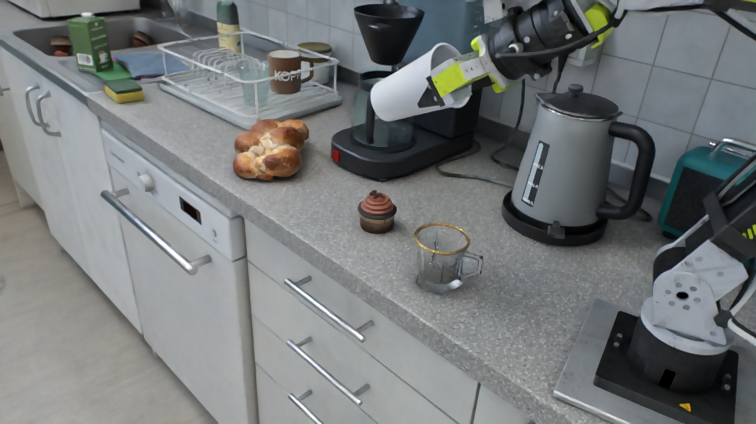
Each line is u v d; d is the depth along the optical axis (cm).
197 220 122.7
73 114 162.5
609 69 110.7
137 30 221.1
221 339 136.2
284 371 123.6
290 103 139.5
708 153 93.0
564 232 91.7
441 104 60.8
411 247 92.8
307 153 121.9
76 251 212.5
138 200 146.1
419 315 78.4
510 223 99.6
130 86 142.6
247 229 114.6
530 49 57.7
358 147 114.4
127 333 201.3
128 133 132.7
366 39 106.1
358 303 94.7
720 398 65.2
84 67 160.9
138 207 147.8
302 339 113.0
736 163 90.1
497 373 70.5
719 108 99.5
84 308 211.4
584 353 72.3
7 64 195.1
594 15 53.7
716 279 59.7
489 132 135.0
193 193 121.6
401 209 103.3
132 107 139.2
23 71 184.1
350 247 91.8
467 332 75.9
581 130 88.3
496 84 61.4
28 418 169.3
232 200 106.4
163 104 142.1
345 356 103.3
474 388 80.7
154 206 139.5
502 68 60.5
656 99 106.4
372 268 87.2
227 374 140.8
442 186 112.0
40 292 218.0
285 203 103.0
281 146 112.7
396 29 102.3
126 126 132.2
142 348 195.5
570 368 69.9
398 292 82.5
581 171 90.9
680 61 101.5
